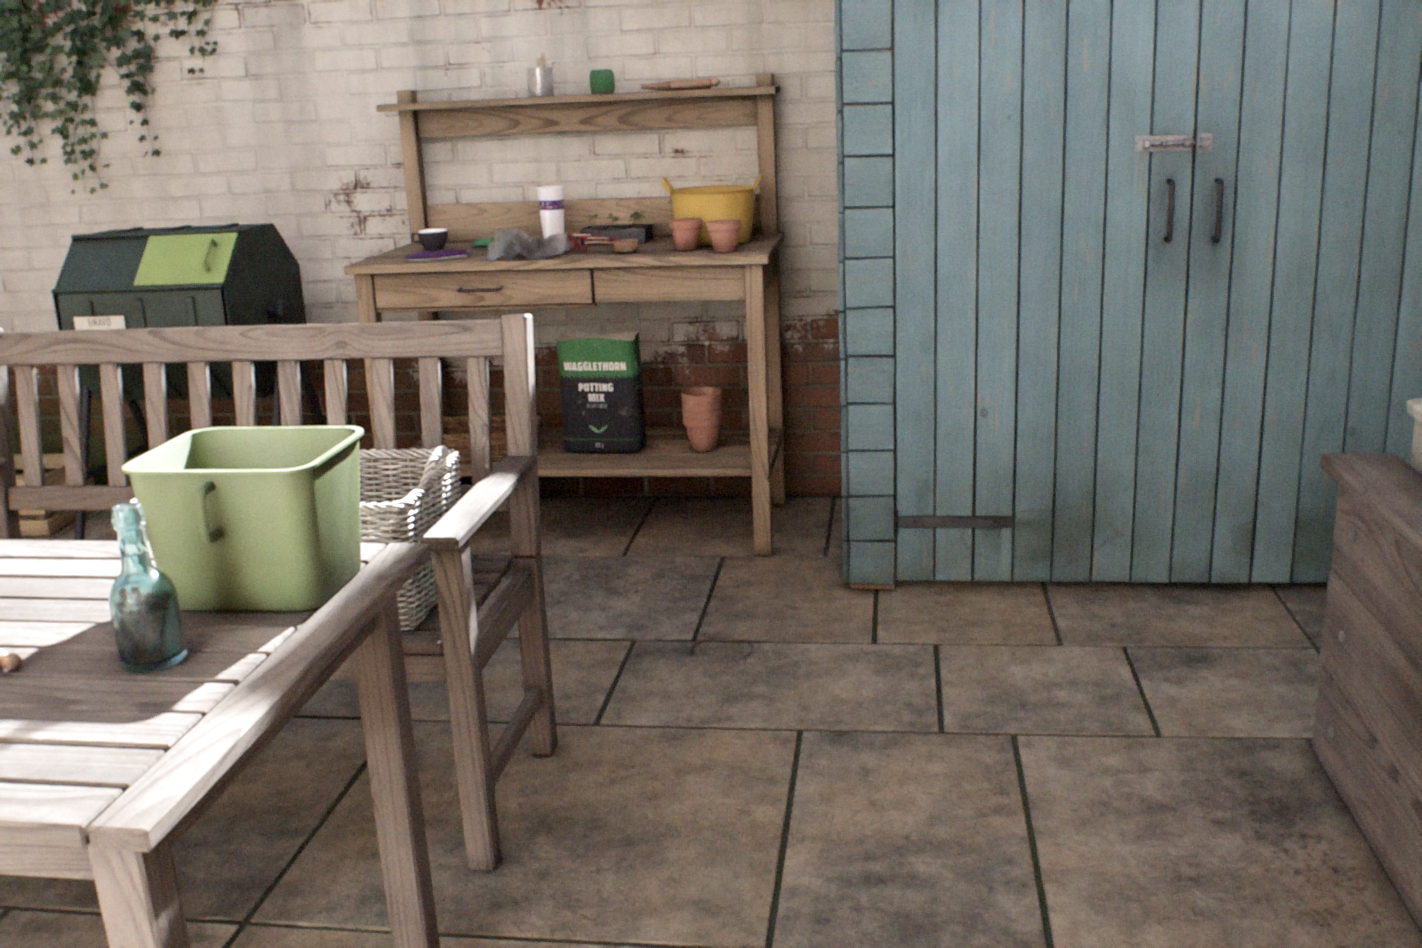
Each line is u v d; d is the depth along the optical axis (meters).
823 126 4.077
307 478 1.582
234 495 1.583
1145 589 3.520
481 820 2.338
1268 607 3.366
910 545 3.535
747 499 4.424
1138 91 3.132
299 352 2.665
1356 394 3.271
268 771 2.755
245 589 1.629
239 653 1.521
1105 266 3.262
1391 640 2.223
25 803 1.204
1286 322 3.243
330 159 4.300
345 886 2.339
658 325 4.322
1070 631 3.279
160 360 2.708
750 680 3.090
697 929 2.183
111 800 1.210
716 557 3.899
